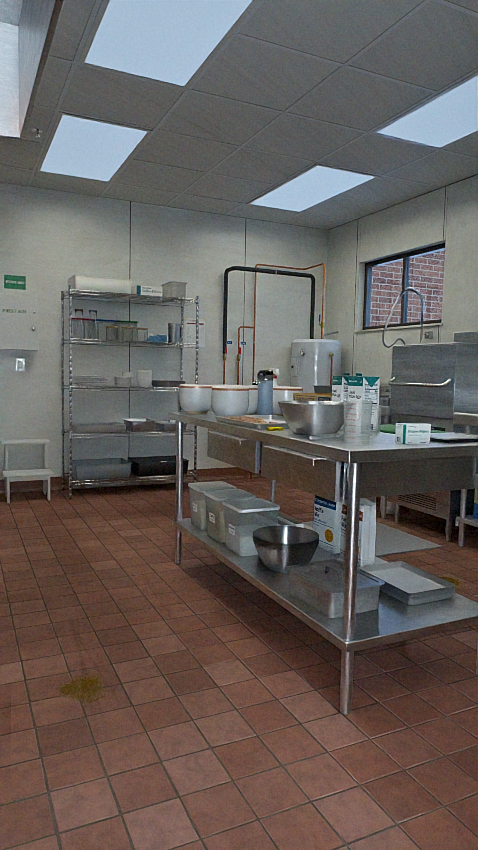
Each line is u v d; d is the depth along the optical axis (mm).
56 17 1547
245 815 1526
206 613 2802
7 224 5208
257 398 3211
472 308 4775
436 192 5111
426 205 5222
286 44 2912
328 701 2071
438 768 1726
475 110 3570
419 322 5430
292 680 2204
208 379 6146
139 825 1485
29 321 5215
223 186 5150
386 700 2085
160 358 5907
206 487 3325
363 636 1995
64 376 5526
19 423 5392
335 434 2145
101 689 2112
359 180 4893
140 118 3800
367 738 1862
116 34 2845
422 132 3907
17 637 2509
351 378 2452
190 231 5928
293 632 2614
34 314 5227
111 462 5742
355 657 2396
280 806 1562
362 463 1977
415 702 2073
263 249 6288
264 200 5515
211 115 3734
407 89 3344
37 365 5416
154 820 1502
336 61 3116
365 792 1622
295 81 3279
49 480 5119
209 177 4921
